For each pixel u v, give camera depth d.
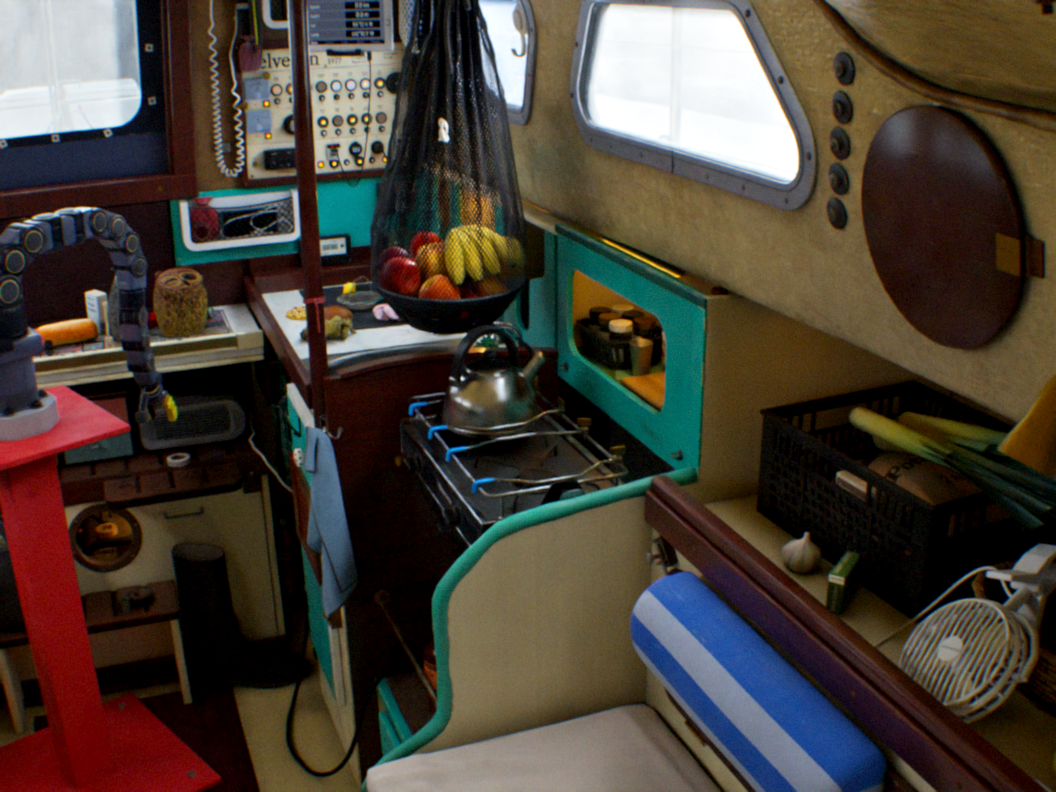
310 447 2.079
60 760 2.423
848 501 1.533
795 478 1.636
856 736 1.238
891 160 1.184
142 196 2.732
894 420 1.782
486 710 1.752
